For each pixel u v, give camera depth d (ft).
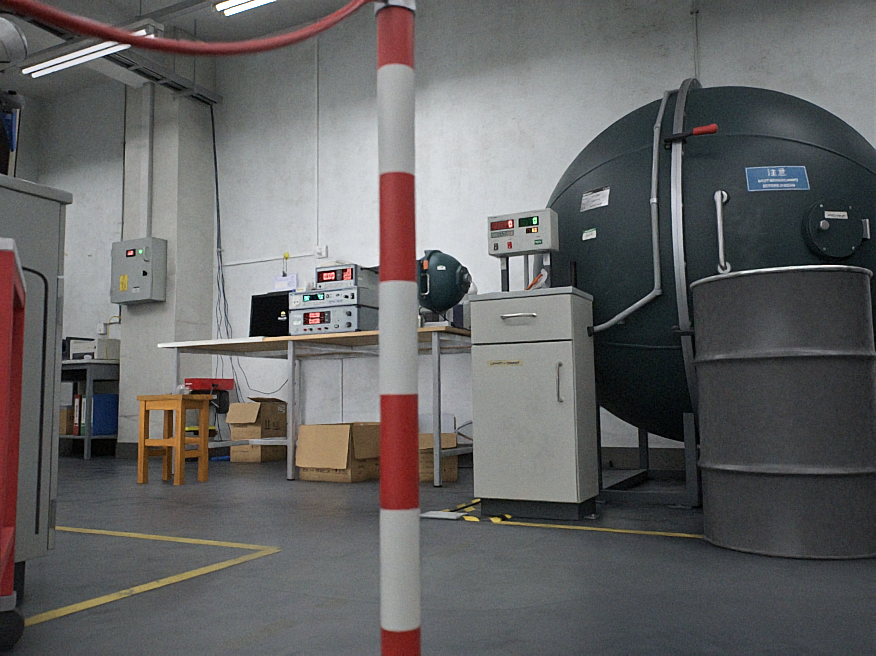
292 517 8.488
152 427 17.710
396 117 2.646
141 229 18.211
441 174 16.058
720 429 6.536
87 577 5.719
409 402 2.563
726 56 13.521
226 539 7.195
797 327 6.164
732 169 8.180
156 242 17.665
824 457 6.040
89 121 21.577
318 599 4.972
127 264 17.849
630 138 9.096
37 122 22.559
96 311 20.797
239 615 4.631
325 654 3.896
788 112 8.634
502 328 8.422
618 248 8.616
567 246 9.279
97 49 14.788
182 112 18.254
